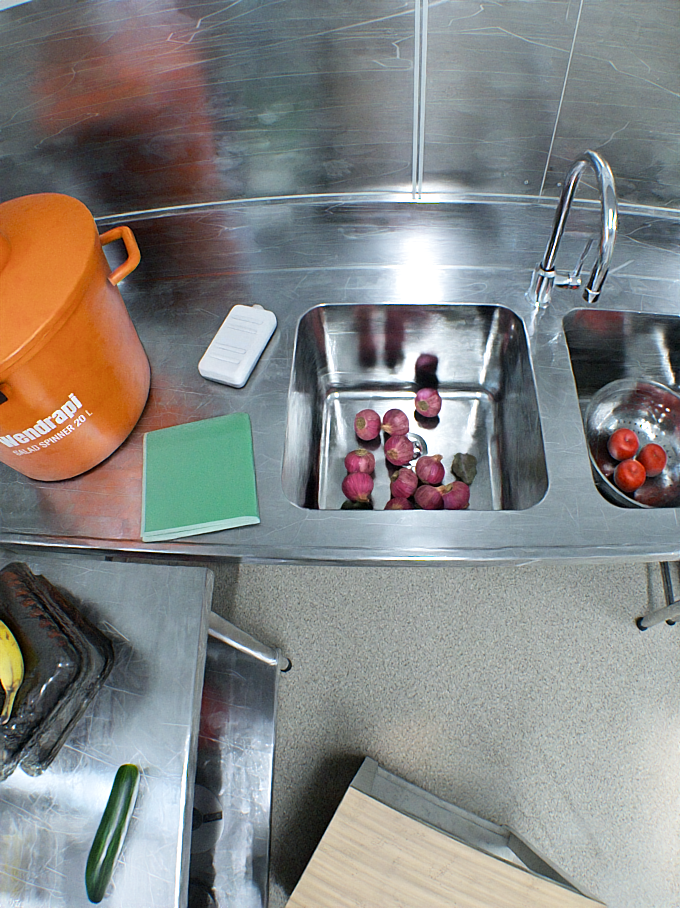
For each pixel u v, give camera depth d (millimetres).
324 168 829
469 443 1137
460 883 684
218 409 875
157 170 821
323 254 978
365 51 645
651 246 898
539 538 746
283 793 1359
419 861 705
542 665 1482
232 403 878
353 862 709
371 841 723
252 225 914
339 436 1161
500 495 1072
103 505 806
